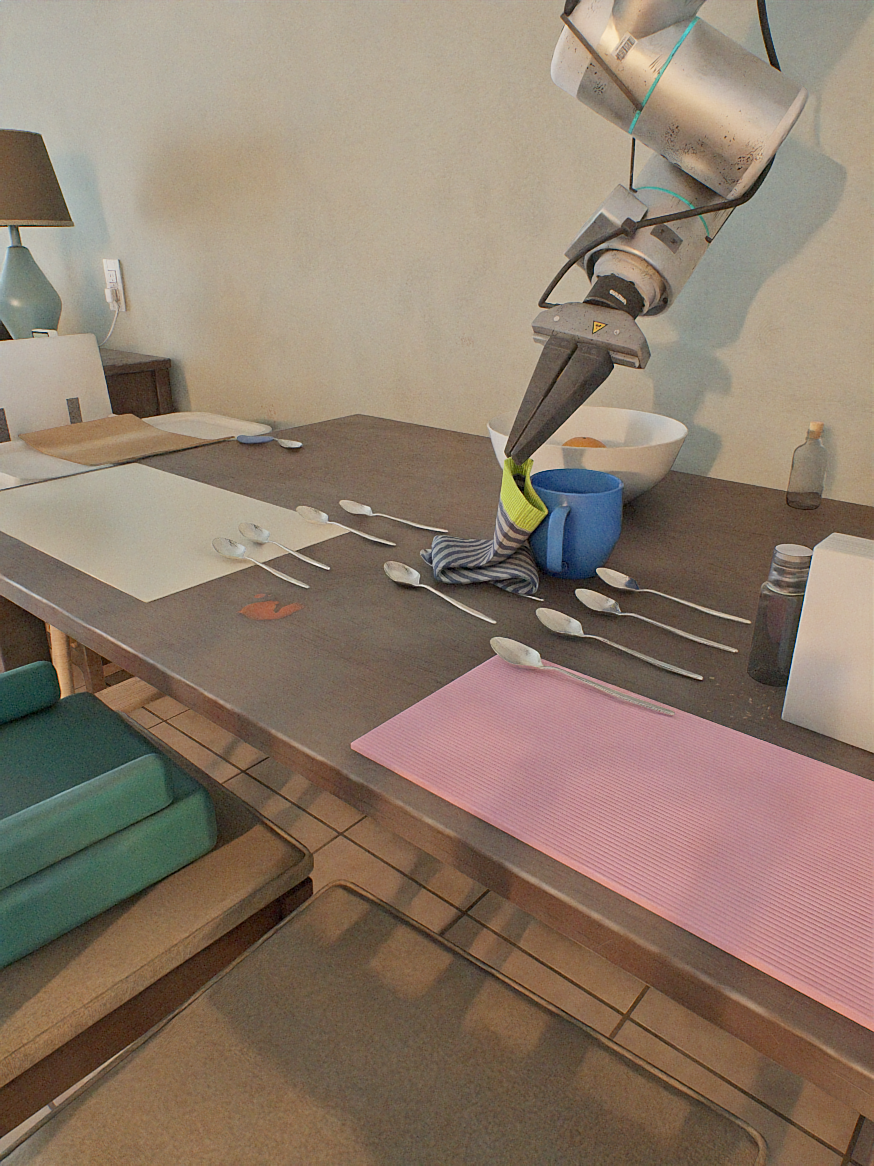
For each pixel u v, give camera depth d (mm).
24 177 1663
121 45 1662
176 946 736
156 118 1659
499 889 424
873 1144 375
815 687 515
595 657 621
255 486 1056
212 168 1593
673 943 368
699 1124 584
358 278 1429
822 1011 335
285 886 819
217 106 1531
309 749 510
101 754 854
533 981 1233
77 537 873
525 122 1135
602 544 737
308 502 991
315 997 681
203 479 1088
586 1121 585
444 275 1306
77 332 2138
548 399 751
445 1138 574
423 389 1409
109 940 732
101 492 1030
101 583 758
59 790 798
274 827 885
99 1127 578
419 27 1199
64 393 1559
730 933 368
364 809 485
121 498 1005
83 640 690
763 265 989
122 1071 622
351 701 562
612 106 708
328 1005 673
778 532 884
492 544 830
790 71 909
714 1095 1068
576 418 1082
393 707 555
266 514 945
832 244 934
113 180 1824
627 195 739
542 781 471
